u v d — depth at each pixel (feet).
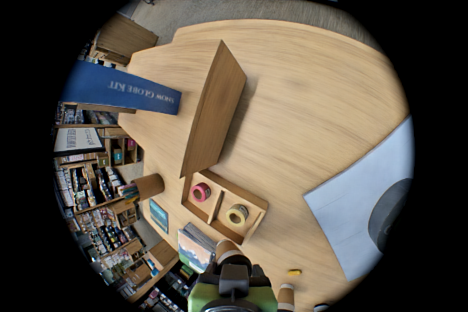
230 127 0.929
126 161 5.629
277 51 0.705
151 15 5.129
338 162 0.640
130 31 3.410
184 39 1.035
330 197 0.644
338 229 0.623
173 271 4.014
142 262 10.167
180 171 0.623
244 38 0.783
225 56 0.519
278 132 0.785
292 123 0.740
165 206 1.471
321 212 0.674
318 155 0.692
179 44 0.540
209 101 0.586
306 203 0.750
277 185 0.827
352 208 0.579
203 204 1.115
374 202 0.505
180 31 1.051
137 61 0.760
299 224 0.781
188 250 1.161
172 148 0.629
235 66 0.632
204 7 3.413
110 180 7.482
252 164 0.889
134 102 0.368
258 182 0.885
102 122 4.720
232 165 0.960
